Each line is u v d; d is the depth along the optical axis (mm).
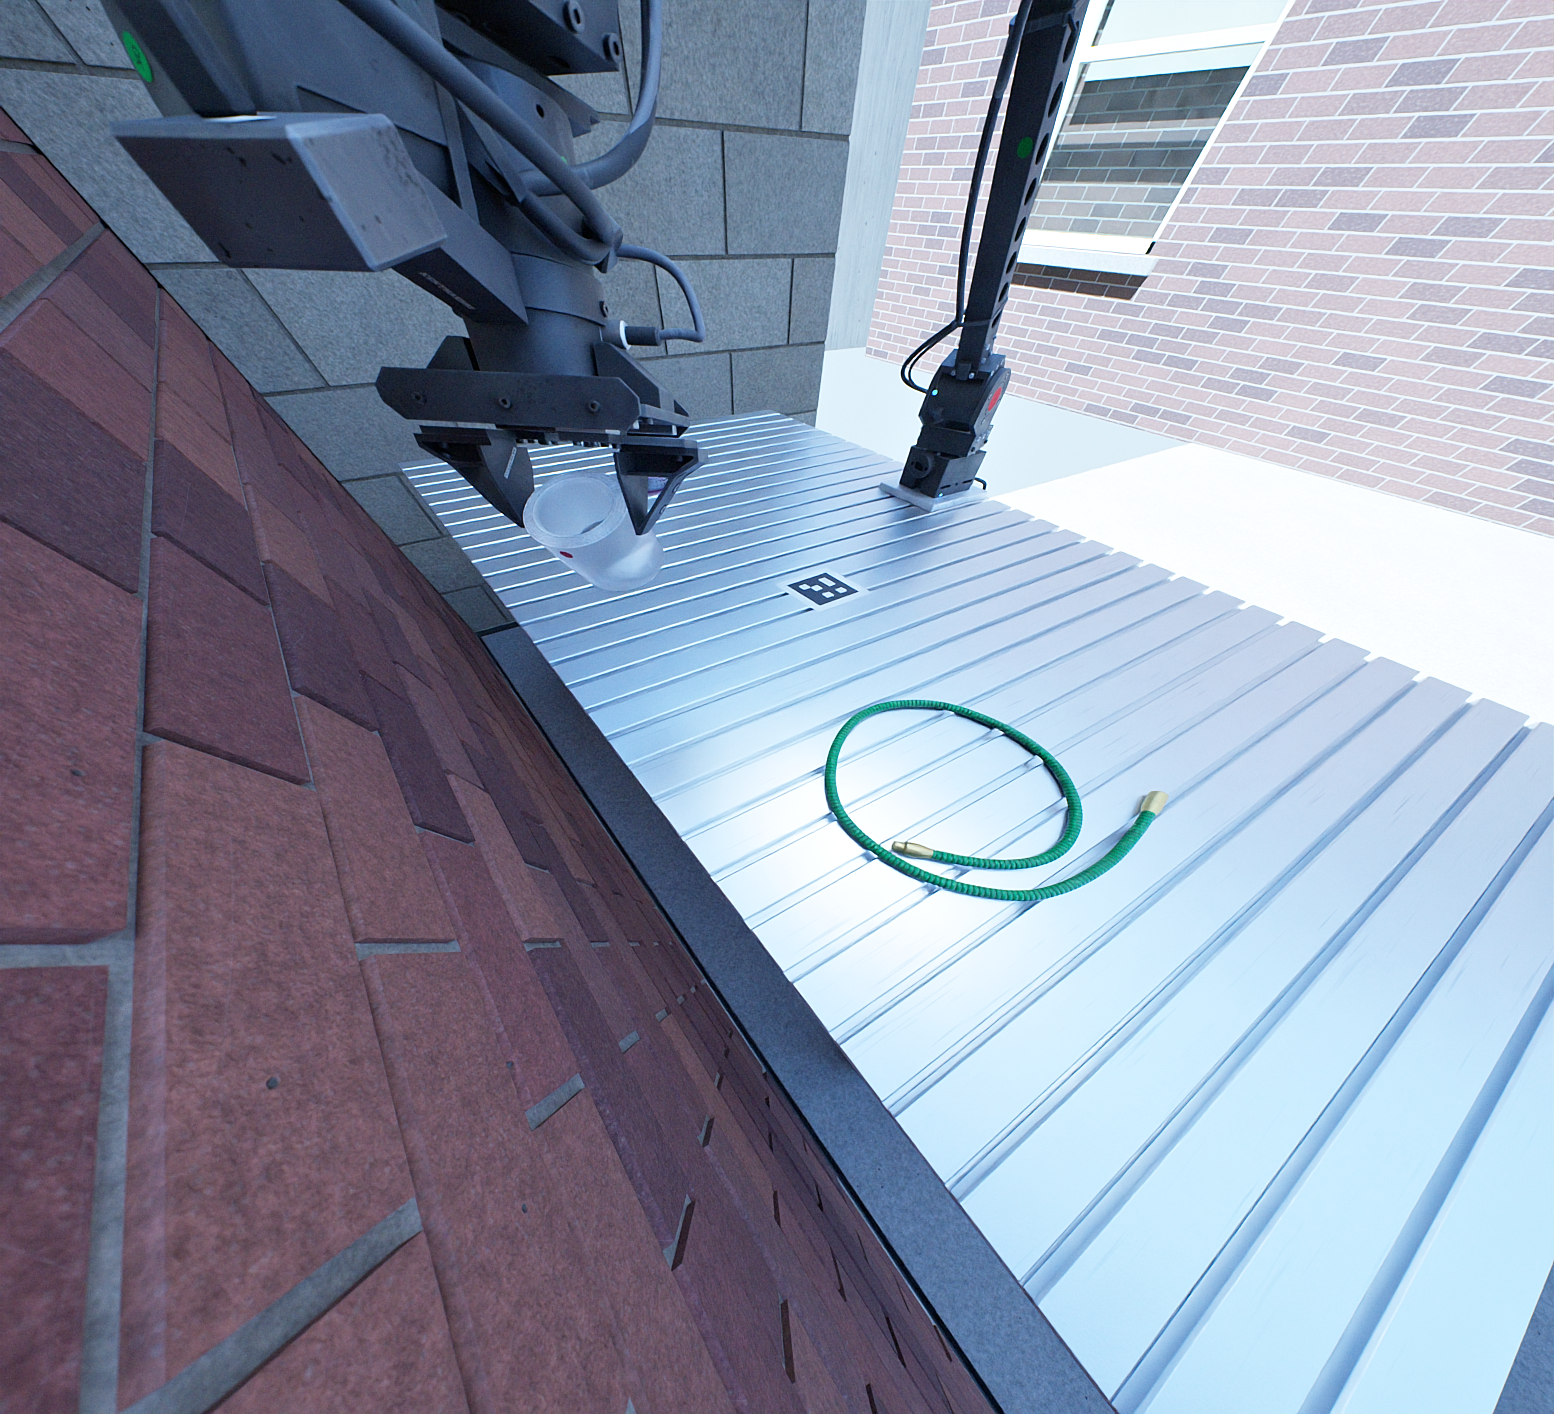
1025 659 486
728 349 1239
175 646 198
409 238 114
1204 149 2423
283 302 820
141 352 422
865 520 686
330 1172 116
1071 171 2931
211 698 196
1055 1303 202
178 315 713
